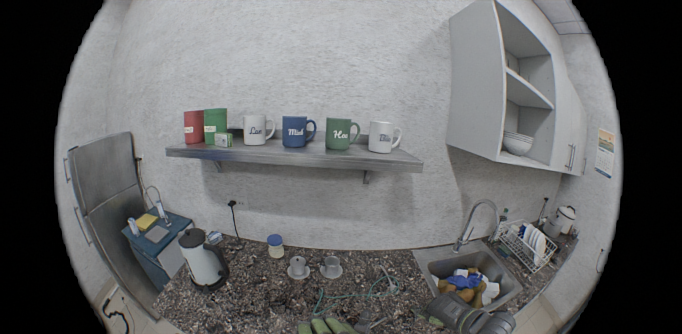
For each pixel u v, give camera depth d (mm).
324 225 780
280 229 786
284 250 772
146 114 596
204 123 498
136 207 639
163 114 609
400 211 767
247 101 623
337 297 543
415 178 724
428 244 835
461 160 705
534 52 347
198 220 782
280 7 512
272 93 619
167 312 253
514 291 380
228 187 724
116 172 464
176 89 580
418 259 739
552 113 355
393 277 632
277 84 610
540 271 389
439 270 739
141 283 478
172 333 446
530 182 761
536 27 404
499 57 312
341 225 781
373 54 583
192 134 505
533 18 378
